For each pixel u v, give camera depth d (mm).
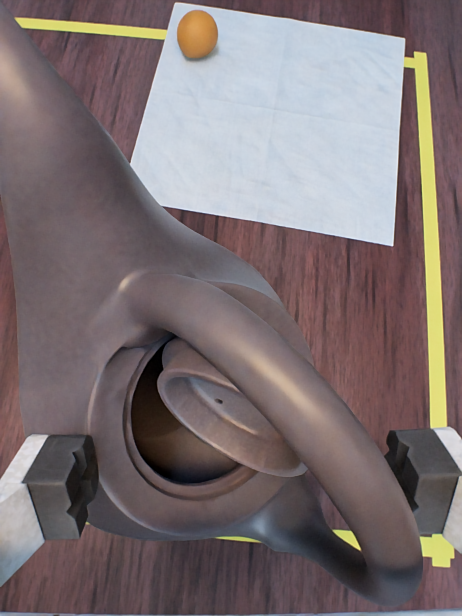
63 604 342
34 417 117
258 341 67
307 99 495
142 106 486
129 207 98
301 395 64
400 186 467
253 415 130
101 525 131
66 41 510
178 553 356
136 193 102
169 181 457
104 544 356
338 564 119
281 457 121
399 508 68
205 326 71
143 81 496
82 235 91
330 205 456
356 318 421
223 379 96
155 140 472
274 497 139
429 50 527
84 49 507
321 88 501
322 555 126
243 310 72
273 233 445
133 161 463
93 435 105
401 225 453
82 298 99
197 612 344
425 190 466
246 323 69
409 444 92
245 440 131
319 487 375
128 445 115
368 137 483
